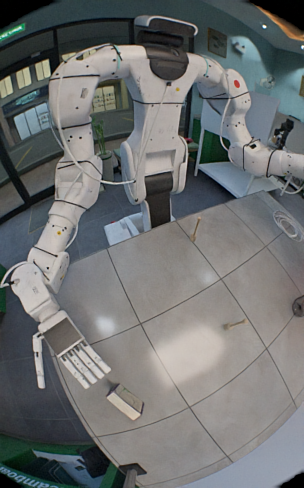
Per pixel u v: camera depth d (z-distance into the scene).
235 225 0.568
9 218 1.813
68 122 0.237
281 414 0.156
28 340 0.920
